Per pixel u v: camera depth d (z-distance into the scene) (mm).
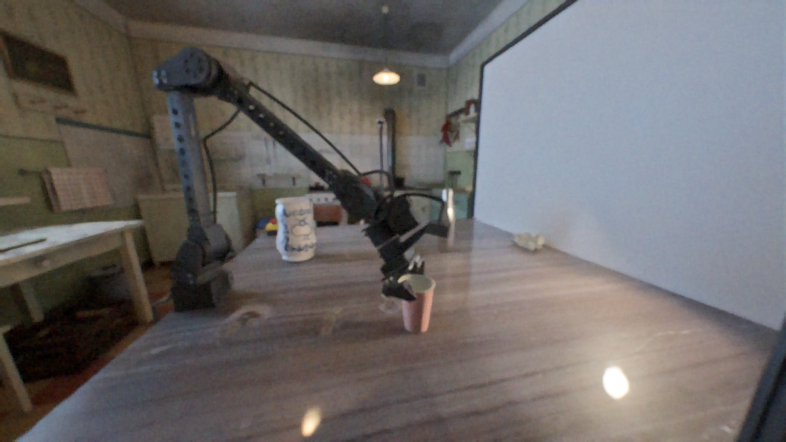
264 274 787
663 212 664
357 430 315
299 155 483
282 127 476
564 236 963
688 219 617
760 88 504
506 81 1237
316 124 3380
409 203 457
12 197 1657
